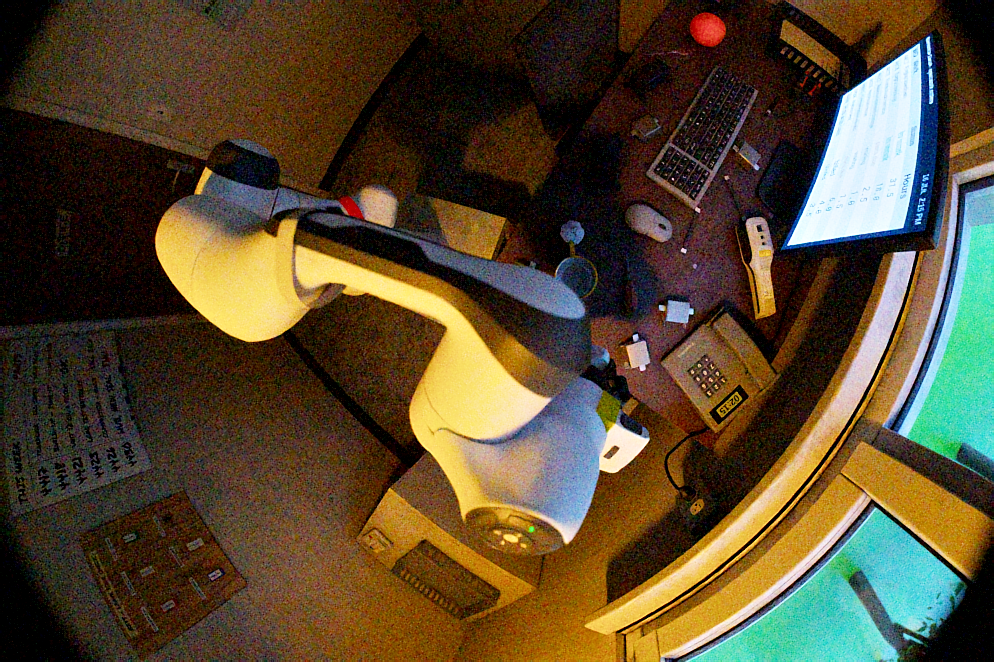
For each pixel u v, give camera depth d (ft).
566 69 1.897
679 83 1.632
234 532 1.951
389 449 4.997
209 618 0.944
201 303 0.514
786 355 1.471
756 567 0.739
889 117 0.432
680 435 2.256
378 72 4.503
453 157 4.706
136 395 2.069
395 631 2.042
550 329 0.505
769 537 0.836
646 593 1.053
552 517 0.464
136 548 0.867
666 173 1.686
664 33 1.598
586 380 0.934
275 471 3.088
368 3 3.136
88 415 1.223
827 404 0.802
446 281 0.517
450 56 4.172
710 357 1.617
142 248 2.408
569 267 1.957
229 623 1.049
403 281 0.519
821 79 1.132
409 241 0.579
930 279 0.449
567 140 2.764
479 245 2.819
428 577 2.587
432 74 4.761
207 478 2.215
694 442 1.991
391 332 5.190
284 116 3.574
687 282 1.755
